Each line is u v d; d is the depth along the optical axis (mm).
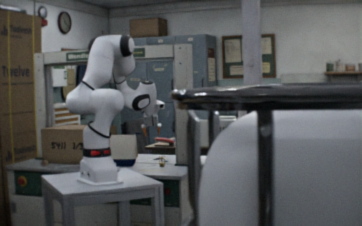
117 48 2193
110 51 2118
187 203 2395
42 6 5339
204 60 6019
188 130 821
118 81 2510
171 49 2559
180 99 701
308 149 670
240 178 694
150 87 2536
